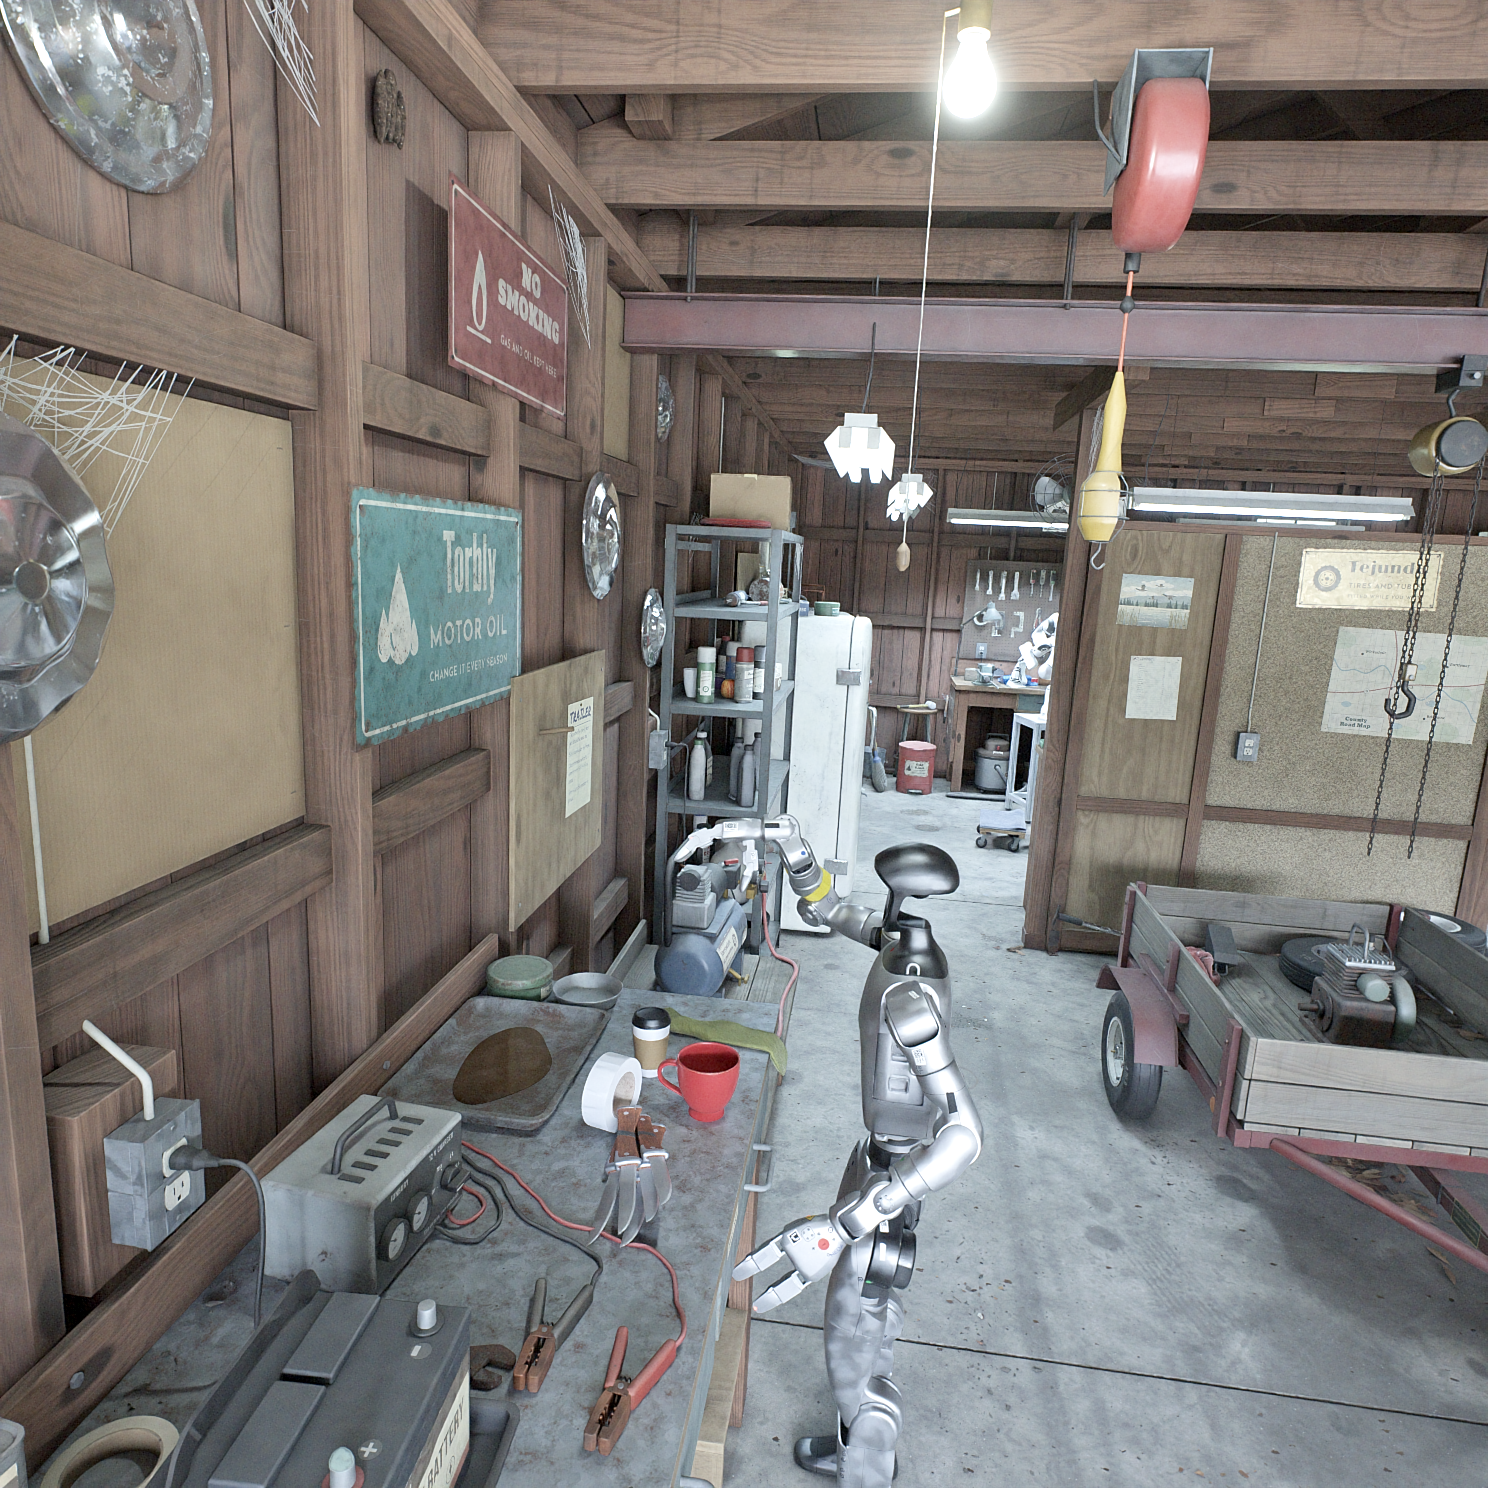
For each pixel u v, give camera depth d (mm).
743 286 3553
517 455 1963
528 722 2105
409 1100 1540
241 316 1176
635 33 1769
